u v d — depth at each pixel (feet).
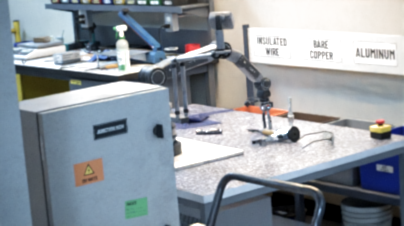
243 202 15.926
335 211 19.457
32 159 8.760
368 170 16.510
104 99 9.009
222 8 20.854
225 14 13.347
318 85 19.242
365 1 18.032
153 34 22.348
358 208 17.022
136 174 9.230
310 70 19.328
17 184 6.821
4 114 6.710
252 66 15.566
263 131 15.969
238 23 20.579
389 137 15.164
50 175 8.641
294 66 19.624
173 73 14.014
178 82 20.636
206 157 14.538
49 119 8.585
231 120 17.298
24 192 6.862
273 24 19.847
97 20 24.177
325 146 14.924
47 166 8.613
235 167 14.082
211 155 14.637
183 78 14.116
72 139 8.753
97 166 8.945
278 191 20.562
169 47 22.015
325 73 19.055
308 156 14.399
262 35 19.752
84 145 8.838
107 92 9.307
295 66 19.604
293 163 14.066
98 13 23.144
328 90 19.074
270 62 19.721
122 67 19.591
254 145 15.325
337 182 17.080
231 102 21.150
